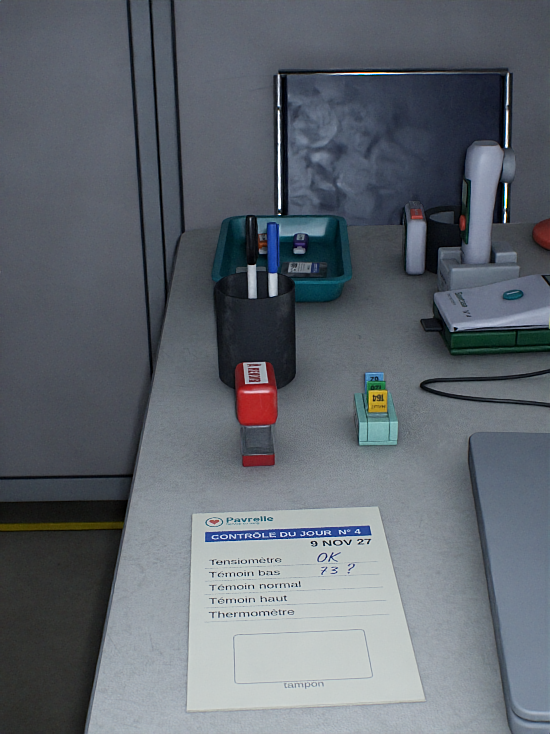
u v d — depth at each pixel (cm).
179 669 70.3
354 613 74.9
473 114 185.3
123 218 199.7
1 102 190.9
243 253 138.7
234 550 81.7
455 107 185.2
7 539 217.5
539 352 112.2
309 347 114.1
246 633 73.2
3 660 185.3
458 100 185.0
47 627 193.0
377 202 188.1
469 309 112.4
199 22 186.0
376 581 78.1
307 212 188.7
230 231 140.5
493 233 145.6
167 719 66.2
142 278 204.4
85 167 195.8
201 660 70.8
